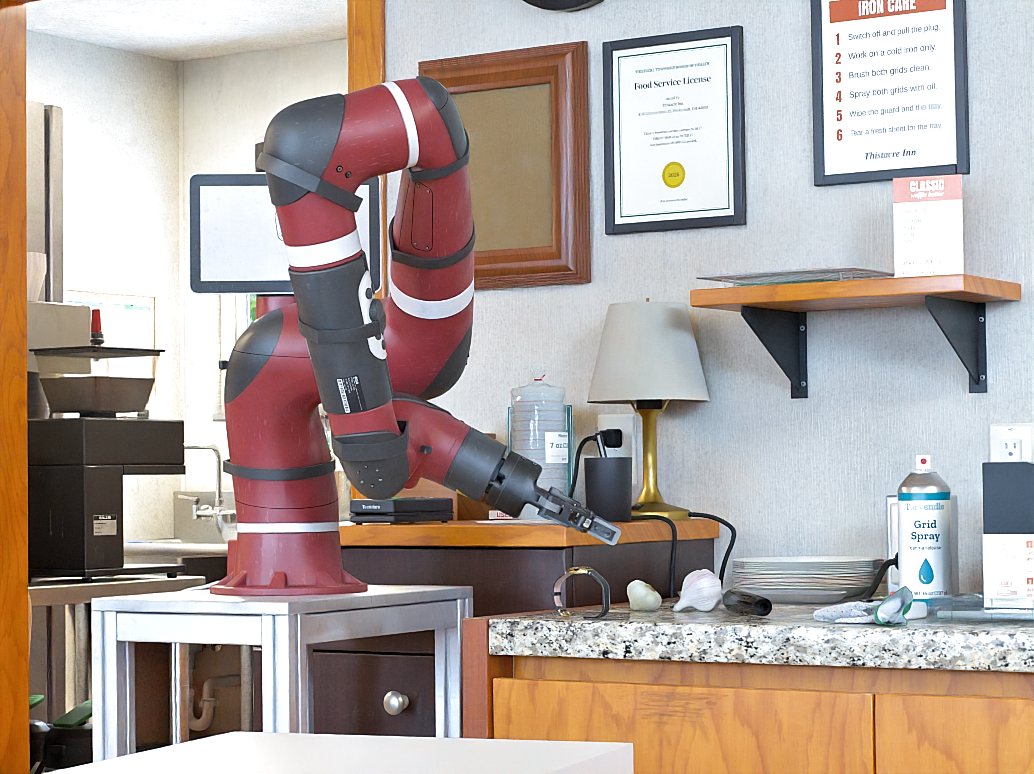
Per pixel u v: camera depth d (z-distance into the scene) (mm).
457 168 2857
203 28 7725
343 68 7941
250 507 3153
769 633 2805
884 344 3594
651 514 3640
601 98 3872
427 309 3015
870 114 3606
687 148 3774
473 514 3877
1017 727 2643
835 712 2763
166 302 8241
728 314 3738
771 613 3057
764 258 3706
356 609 3084
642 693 2901
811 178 3666
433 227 2919
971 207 3524
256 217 3191
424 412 3012
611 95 3845
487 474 3002
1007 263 3492
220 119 8221
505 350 3960
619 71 3845
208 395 8217
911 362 3569
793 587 3396
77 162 7888
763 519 3696
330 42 7973
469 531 3436
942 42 3546
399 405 3003
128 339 8054
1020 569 2807
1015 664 2640
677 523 3618
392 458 2891
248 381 3103
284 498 3138
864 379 3610
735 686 2888
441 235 2928
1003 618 2795
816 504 3648
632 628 2904
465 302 3037
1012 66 3495
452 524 3521
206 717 7816
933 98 3551
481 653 3017
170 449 5210
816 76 3648
